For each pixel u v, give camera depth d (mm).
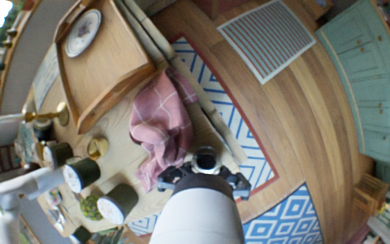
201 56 1005
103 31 293
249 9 912
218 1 718
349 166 964
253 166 1067
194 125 309
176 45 1010
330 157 988
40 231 562
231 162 311
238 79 1006
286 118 1003
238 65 993
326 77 909
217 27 962
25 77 472
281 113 1003
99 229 400
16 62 315
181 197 103
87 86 316
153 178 286
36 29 313
